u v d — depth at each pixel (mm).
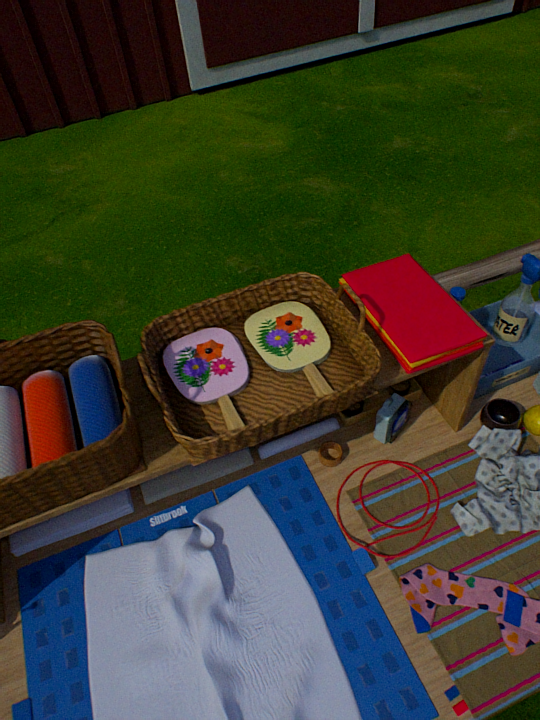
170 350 1037
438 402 1284
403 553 1075
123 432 797
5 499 780
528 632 966
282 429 891
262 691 937
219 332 1059
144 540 1138
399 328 1001
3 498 776
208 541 1114
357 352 985
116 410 910
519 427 1252
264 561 1088
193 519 1127
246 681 948
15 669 996
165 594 1054
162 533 1145
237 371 989
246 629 1004
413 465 1203
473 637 971
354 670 948
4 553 1148
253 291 1069
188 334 1070
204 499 1190
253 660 970
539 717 1502
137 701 942
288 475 1213
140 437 901
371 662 954
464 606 1006
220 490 1202
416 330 994
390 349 1012
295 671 949
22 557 1139
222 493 1196
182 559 1099
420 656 958
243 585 1059
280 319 1070
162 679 961
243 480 1214
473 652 955
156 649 991
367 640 978
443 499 1149
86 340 977
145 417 960
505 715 1512
